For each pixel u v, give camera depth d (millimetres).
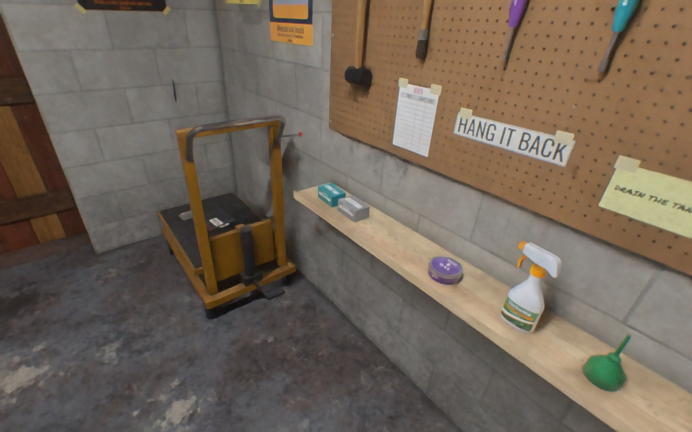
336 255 1750
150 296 1943
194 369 1555
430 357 1383
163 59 2023
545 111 777
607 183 722
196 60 2132
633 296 762
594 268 809
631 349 795
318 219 1793
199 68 2161
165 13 1933
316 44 1396
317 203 1409
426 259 1102
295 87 1611
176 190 2402
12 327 1728
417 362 1462
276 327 1778
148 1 1865
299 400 1445
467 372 1241
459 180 1011
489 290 984
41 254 2243
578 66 705
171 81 2097
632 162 678
